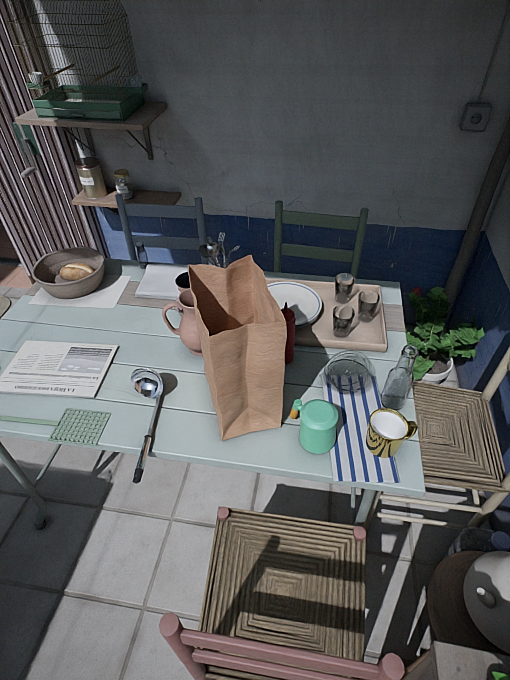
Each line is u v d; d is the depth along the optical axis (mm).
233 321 1121
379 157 1875
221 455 1028
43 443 1931
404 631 1393
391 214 2039
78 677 1326
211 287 1041
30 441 1941
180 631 694
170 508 1699
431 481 1297
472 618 957
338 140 1856
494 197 1909
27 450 1907
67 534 1636
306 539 1177
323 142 1872
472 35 1550
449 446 1387
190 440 1060
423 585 1487
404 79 1670
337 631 1025
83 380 1200
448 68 1625
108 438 1069
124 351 1294
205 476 1796
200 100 1843
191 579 1512
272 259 2320
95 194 2085
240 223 2206
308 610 1060
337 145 1871
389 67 1652
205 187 2106
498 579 906
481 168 1838
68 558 1573
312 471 993
